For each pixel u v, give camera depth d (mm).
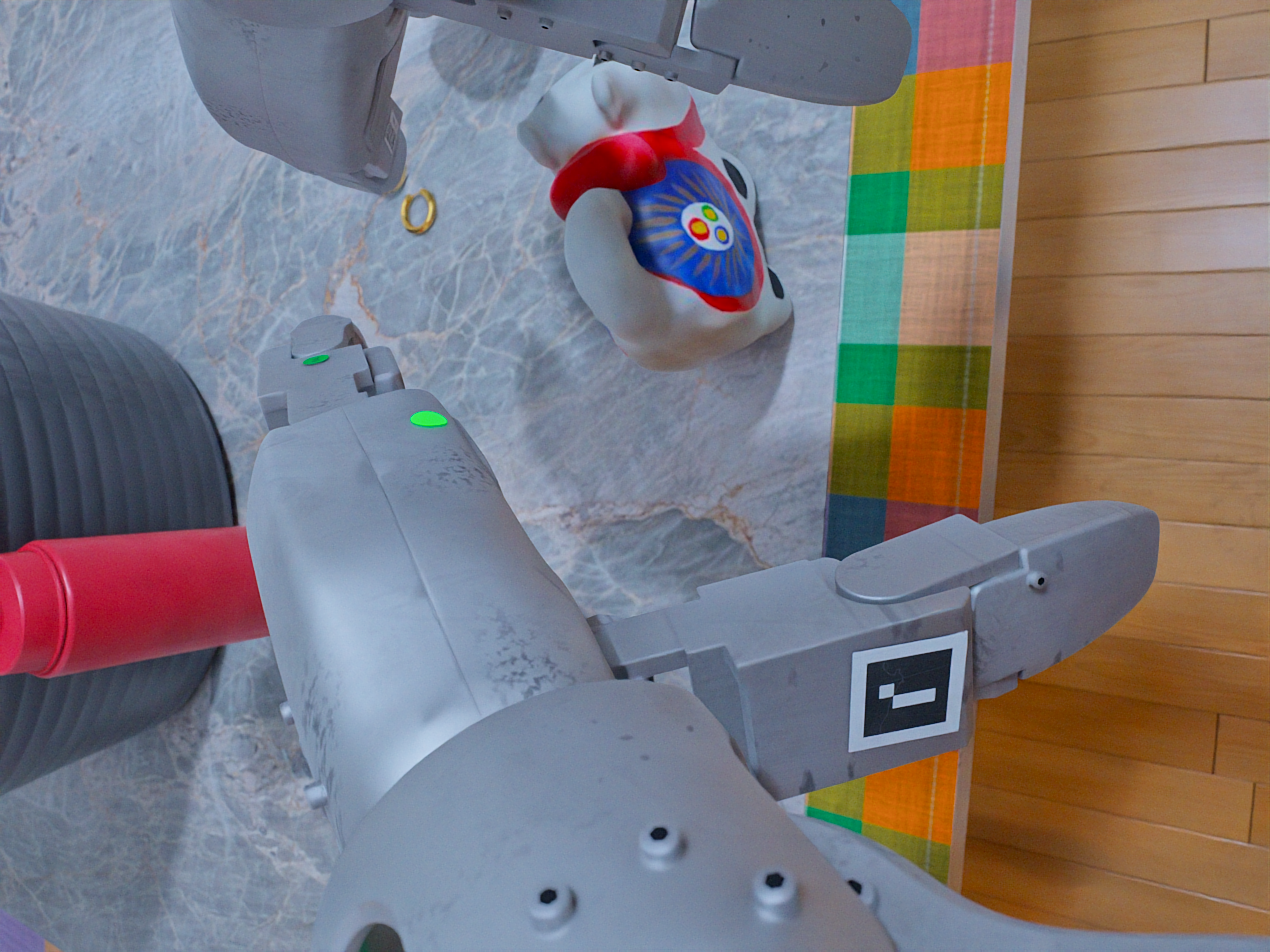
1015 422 1067
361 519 130
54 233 652
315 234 509
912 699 139
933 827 343
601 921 76
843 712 138
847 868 88
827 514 361
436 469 140
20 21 672
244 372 543
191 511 514
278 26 152
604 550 414
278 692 534
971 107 329
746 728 141
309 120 192
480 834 89
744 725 142
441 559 126
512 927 79
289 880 534
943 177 335
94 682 479
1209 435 966
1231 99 948
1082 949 75
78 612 356
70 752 506
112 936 636
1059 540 147
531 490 435
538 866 83
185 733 583
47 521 438
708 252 314
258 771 546
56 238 651
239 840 558
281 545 130
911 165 341
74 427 463
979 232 329
